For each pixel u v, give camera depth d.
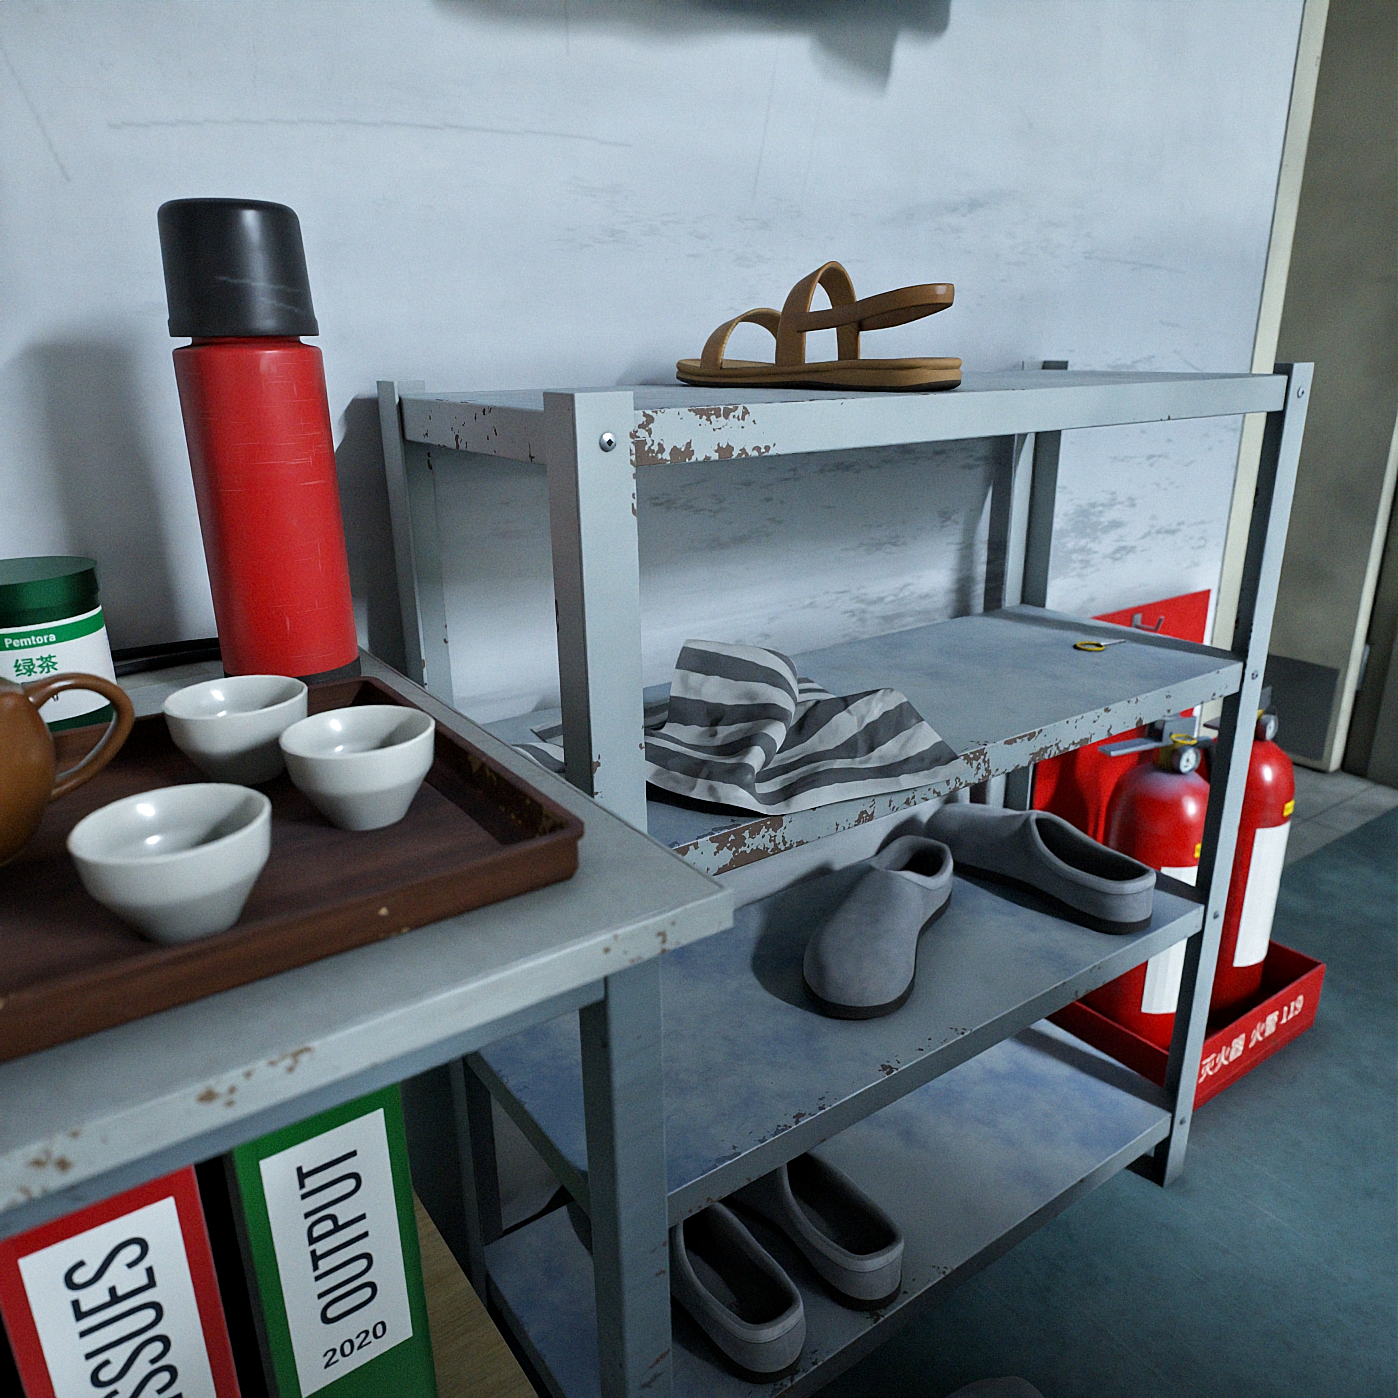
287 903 0.383
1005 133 1.078
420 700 0.612
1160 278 1.284
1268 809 1.342
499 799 0.456
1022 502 1.198
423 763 0.439
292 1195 0.460
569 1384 0.878
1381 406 2.093
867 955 0.922
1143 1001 1.315
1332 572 2.229
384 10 0.721
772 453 0.619
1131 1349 1.014
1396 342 2.051
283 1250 0.464
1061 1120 1.167
